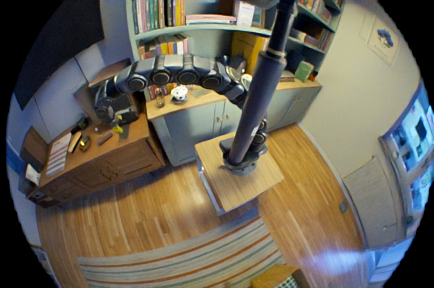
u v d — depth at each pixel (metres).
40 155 0.306
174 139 0.800
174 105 0.617
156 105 0.610
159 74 0.219
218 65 0.275
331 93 1.005
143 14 0.272
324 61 0.905
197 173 1.129
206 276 0.663
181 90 0.585
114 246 0.656
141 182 1.019
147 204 0.927
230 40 0.773
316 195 1.085
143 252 0.698
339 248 0.726
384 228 0.367
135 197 0.939
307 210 1.000
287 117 1.299
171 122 0.676
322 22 0.502
